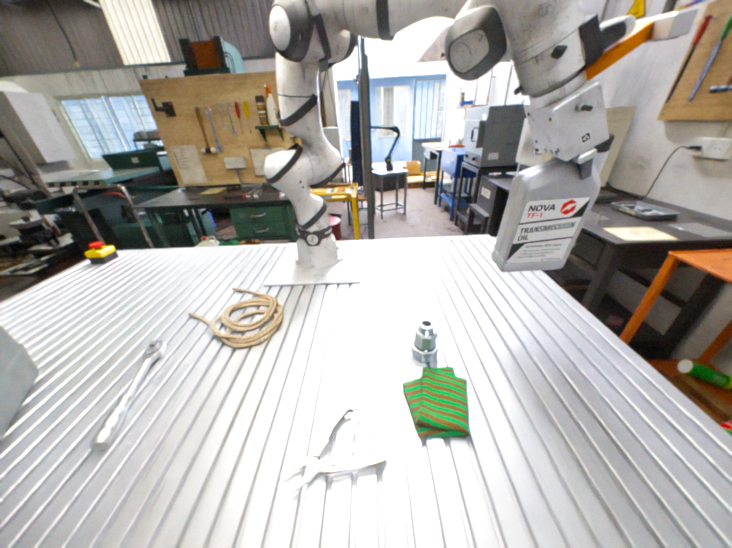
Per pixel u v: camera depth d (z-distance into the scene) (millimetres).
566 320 676
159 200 2086
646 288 1705
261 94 2057
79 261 3154
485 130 2604
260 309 785
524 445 430
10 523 378
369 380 552
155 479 416
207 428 483
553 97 393
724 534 331
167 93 2060
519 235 526
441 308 764
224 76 2001
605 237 1200
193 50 3572
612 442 438
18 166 3990
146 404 532
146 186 3268
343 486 395
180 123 2163
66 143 4202
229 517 371
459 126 5009
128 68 5559
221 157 2291
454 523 353
